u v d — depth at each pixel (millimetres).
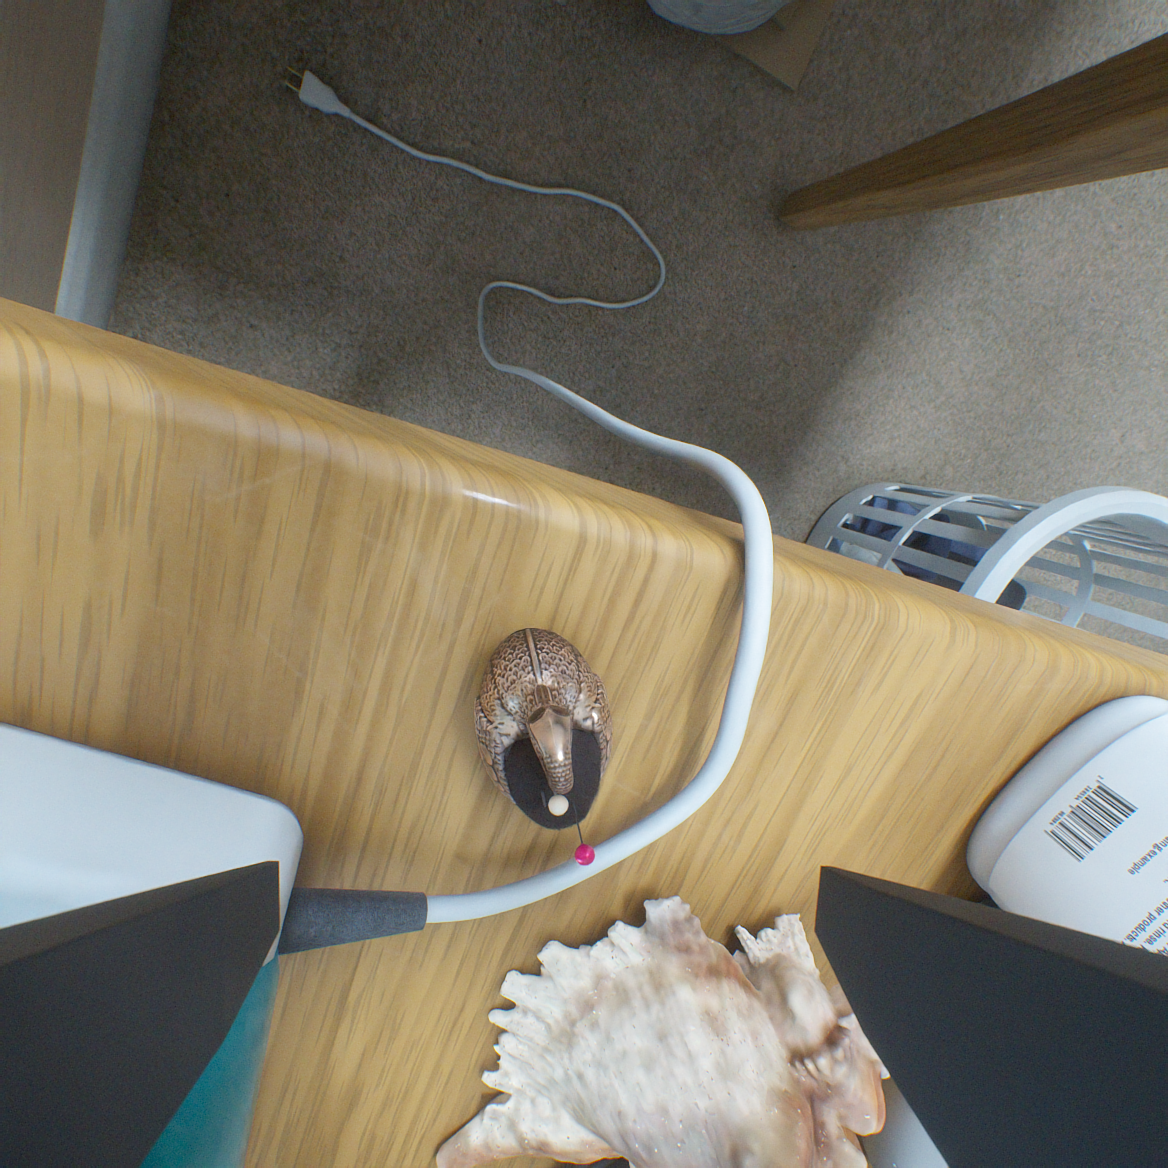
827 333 887
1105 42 810
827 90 769
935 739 195
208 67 656
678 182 777
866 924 79
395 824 168
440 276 768
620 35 709
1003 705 194
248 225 713
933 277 884
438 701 156
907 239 857
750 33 726
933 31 767
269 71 666
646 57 721
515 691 131
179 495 126
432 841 173
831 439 953
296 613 140
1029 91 814
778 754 184
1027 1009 57
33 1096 51
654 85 733
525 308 801
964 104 805
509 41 692
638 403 876
